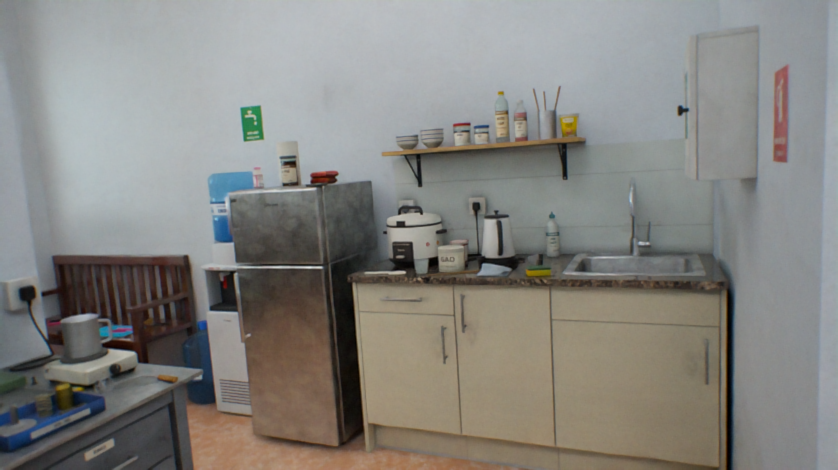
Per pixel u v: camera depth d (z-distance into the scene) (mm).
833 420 983
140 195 3832
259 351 2845
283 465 2690
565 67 2695
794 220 1145
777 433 1335
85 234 4086
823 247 952
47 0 3898
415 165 3048
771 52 1354
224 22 3382
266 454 2807
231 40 3381
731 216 2114
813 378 1018
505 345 2412
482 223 2953
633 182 2444
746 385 1800
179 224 3739
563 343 2317
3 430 1143
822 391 983
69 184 4074
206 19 3427
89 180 3993
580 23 2643
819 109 961
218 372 3277
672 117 2554
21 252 1674
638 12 2546
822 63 941
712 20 2443
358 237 2951
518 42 2760
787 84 1182
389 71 3032
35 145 4136
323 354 2701
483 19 2807
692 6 2464
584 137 2708
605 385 2277
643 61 2566
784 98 1211
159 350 3972
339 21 3100
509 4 2751
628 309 2202
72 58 3887
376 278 2555
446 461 2629
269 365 2834
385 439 2784
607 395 2280
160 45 3587
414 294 2540
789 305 1197
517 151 2832
